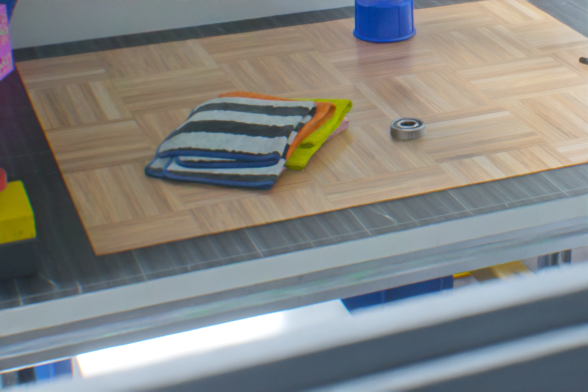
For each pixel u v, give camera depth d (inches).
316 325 12.79
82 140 52.77
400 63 61.20
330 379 12.68
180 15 65.79
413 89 58.16
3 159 51.20
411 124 53.75
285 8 67.96
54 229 45.82
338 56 62.03
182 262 43.69
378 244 45.70
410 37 64.36
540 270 78.54
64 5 63.30
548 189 49.01
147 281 42.60
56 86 58.24
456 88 58.30
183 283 43.10
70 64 60.82
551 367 13.40
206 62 61.17
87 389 11.77
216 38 64.30
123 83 58.62
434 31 65.47
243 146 50.08
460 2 70.09
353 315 12.97
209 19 66.46
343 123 53.77
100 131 53.62
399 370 12.94
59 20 63.41
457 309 13.09
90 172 49.99
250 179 48.93
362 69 60.44
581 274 13.75
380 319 12.90
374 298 78.54
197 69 60.31
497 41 64.14
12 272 42.53
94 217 46.53
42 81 58.79
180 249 44.53
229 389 12.25
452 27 66.06
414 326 12.90
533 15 67.91
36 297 41.55
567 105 56.53
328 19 67.32
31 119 54.92
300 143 51.05
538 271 78.81
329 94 57.54
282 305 45.31
